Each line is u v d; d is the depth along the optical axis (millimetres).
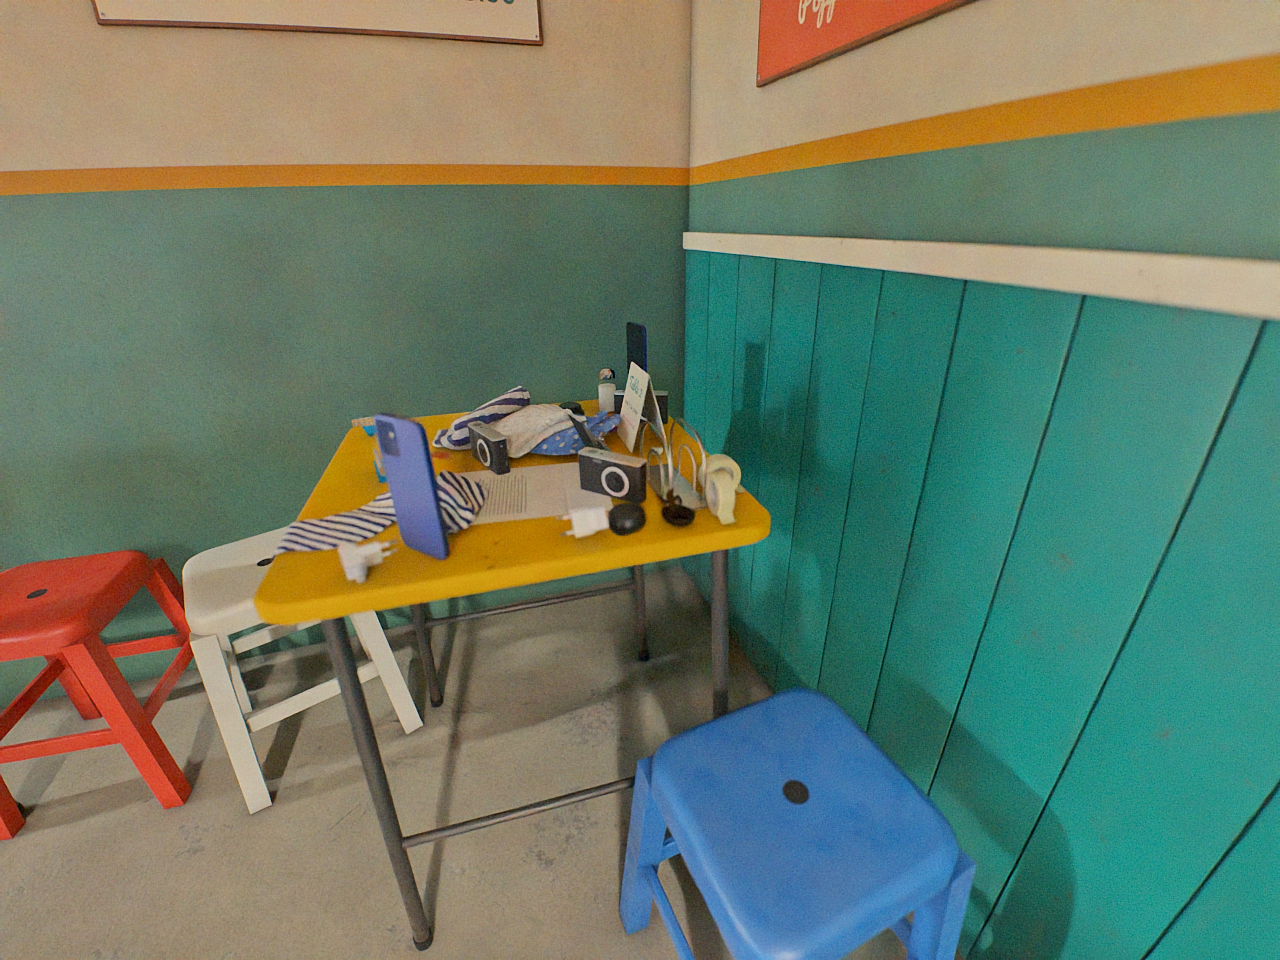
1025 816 702
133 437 1184
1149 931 566
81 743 1000
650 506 732
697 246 1348
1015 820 718
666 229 1404
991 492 684
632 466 716
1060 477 597
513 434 892
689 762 683
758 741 712
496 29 1109
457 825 804
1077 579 596
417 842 785
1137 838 568
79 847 1003
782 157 998
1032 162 579
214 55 986
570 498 754
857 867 566
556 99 1207
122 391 1144
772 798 641
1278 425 418
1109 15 487
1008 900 746
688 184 1377
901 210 761
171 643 1256
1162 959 555
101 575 1058
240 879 962
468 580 592
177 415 1198
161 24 936
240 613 975
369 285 1229
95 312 1075
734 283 1220
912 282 750
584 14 1160
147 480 1227
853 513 952
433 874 977
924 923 651
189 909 913
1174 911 539
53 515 1187
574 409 1072
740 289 1200
